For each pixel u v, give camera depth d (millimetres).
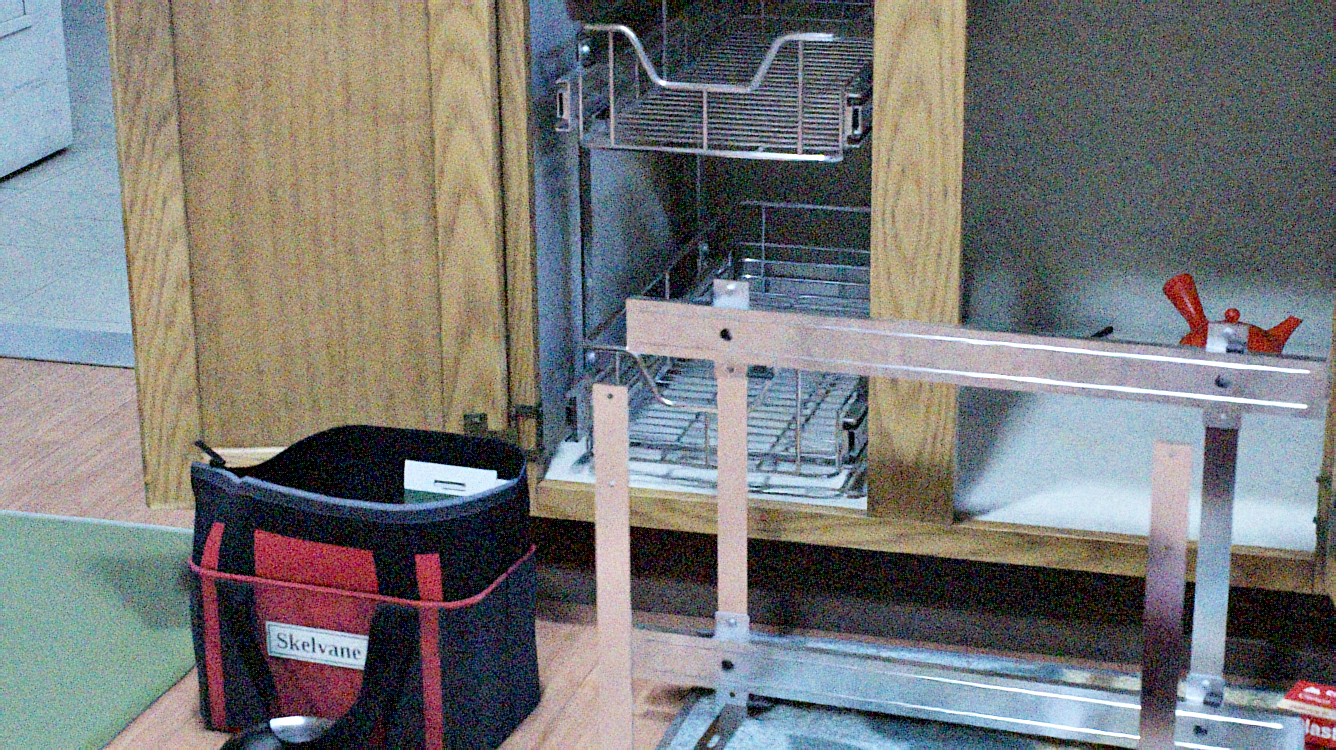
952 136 2057
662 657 2107
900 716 2117
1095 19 2597
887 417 2149
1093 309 2694
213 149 2152
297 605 2052
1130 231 2656
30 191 3925
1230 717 1952
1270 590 2172
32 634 2306
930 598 2266
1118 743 1991
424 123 2147
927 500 2163
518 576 2091
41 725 2127
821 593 2295
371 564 2010
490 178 2158
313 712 2079
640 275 2586
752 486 2257
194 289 2192
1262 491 2232
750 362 1998
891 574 2270
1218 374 1873
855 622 2295
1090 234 2669
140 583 2417
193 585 2098
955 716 2032
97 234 3673
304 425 2233
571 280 2367
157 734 2119
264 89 2136
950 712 2031
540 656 2260
